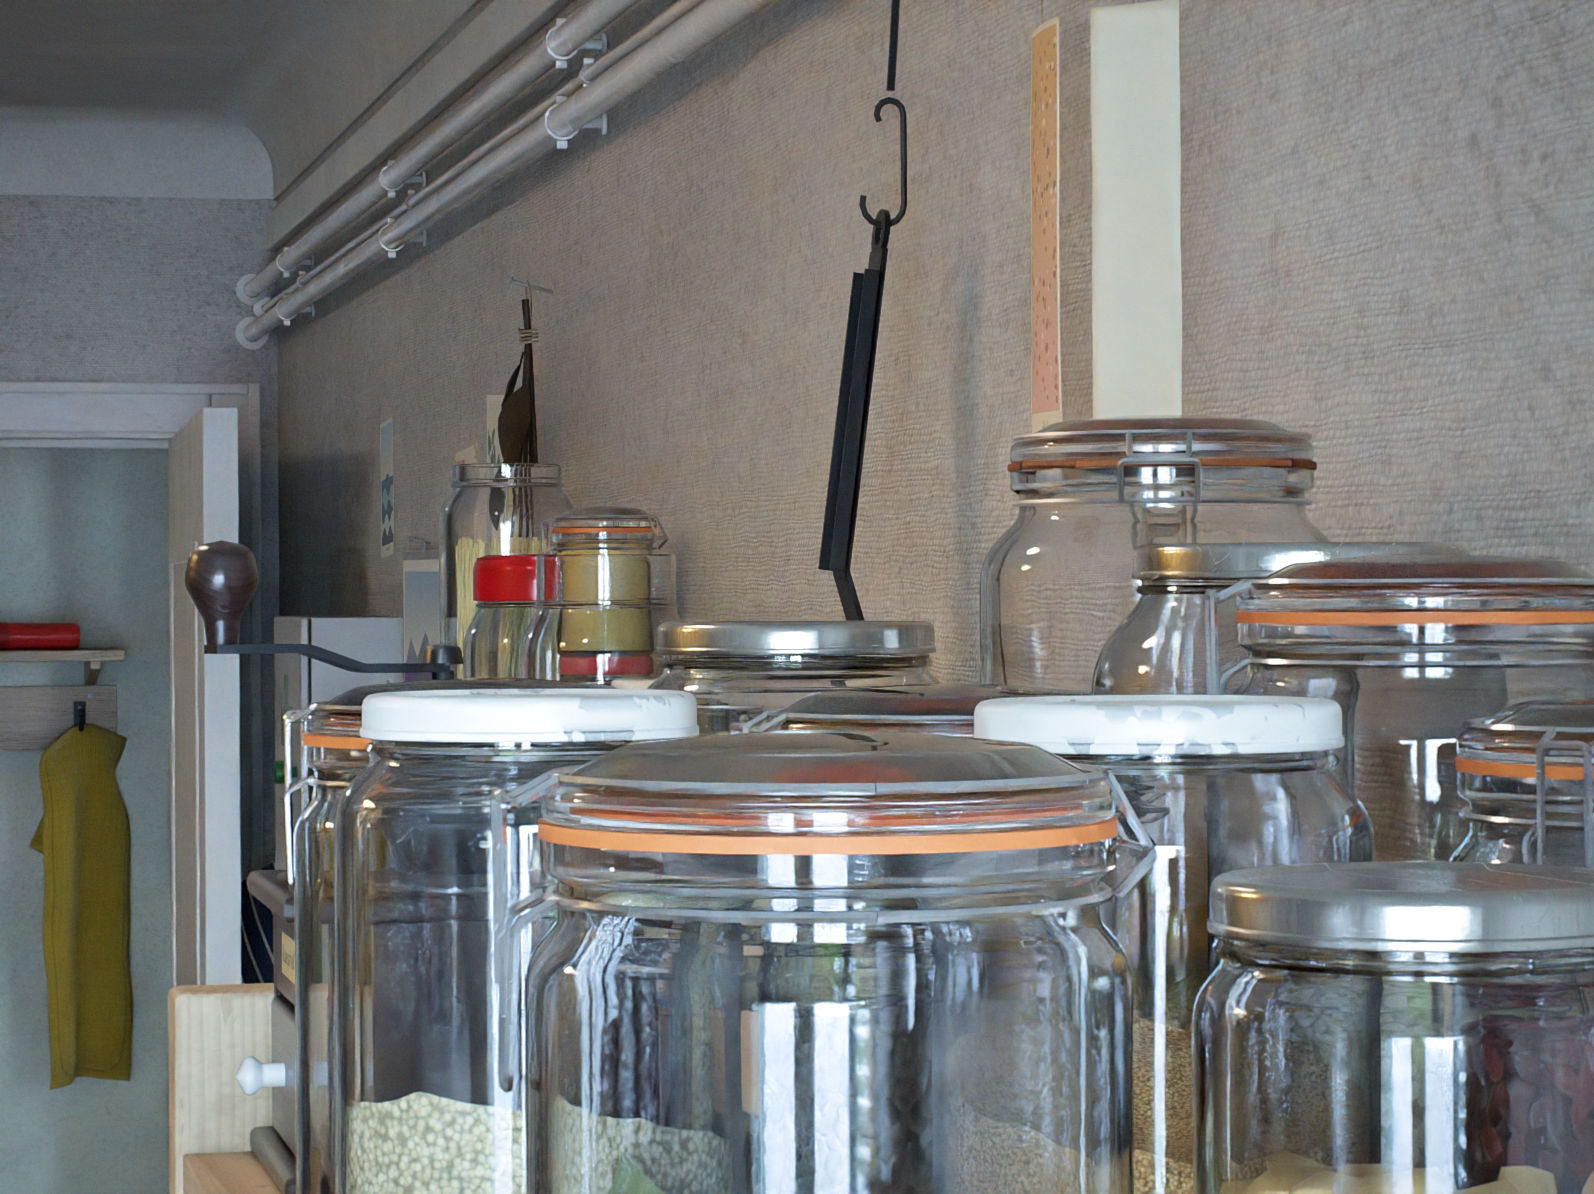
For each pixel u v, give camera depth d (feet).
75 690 23.340
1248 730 2.805
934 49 6.534
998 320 6.172
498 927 2.230
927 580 6.597
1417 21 4.493
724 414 8.162
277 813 13.733
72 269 16.942
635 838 2.145
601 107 8.848
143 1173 23.514
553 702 3.080
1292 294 4.894
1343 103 4.720
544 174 10.327
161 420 17.003
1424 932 2.290
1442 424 4.428
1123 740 2.799
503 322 11.013
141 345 17.016
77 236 16.947
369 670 4.093
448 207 11.170
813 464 7.392
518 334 10.758
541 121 9.486
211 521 13.970
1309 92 4.832
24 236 16.891
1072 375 5.793
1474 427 4.340
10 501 23.307
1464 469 4.368
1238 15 5.081
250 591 4.019
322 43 14.295
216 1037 4.304
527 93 10.587
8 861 23.311
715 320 8.243
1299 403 4.872
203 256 17.081
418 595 12.563
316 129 15.439
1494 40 4.280
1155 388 5.134
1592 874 2.457
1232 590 3.417
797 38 7.499
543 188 10.344
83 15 13.992
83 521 23.413
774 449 7.711
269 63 15.174
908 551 6.717
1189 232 5.275
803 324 7.465
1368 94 4.641
